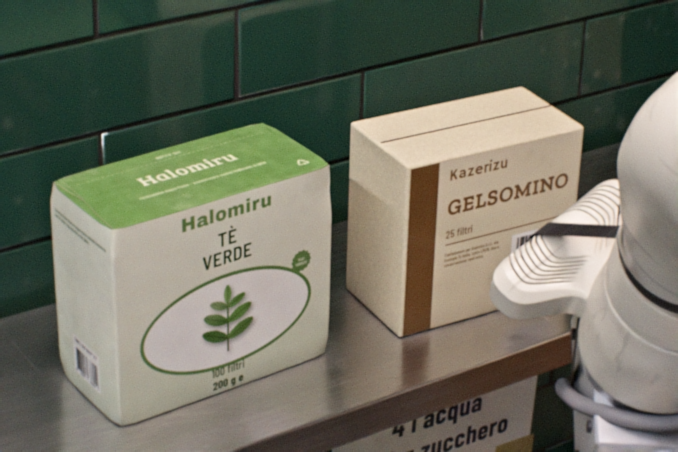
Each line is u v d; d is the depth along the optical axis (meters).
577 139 1.102
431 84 1.246
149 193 0.983
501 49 1.269
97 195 0.979
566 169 1.108
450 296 1.105
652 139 0.648
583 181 1.301
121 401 0.997
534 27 1.279
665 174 0.645
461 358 1.081
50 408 1.021
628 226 0.713
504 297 0.808
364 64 1.204
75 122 1.093
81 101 1.090
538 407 1.460
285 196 1.009
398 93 1.233
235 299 1.017
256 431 1.007
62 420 1.010
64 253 1.001
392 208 1.071
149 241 0.962
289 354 1.061
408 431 1.377
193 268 0.988
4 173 1.080
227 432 1.005
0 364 1.060
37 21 1.048
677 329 0.740
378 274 1.106
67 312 1.020
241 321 1.027
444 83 1.253
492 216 1.094
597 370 0.798
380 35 1.201
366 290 1.126
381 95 1.225
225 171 1.010
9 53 1.048
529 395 1.441
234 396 1.038
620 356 0.775
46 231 1.114
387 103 1.231
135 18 1.087
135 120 1.118
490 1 1.244
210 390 1.034
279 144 1.043
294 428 1.011
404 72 1.228
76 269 0.993
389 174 1.066
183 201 0.976
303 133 1.199
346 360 1.076
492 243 1.104
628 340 0.765
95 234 0.960
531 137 1.085
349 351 1.085
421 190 1.056
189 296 0.994
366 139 1.082
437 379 1.061
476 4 1.238
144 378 0.999
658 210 0.663
